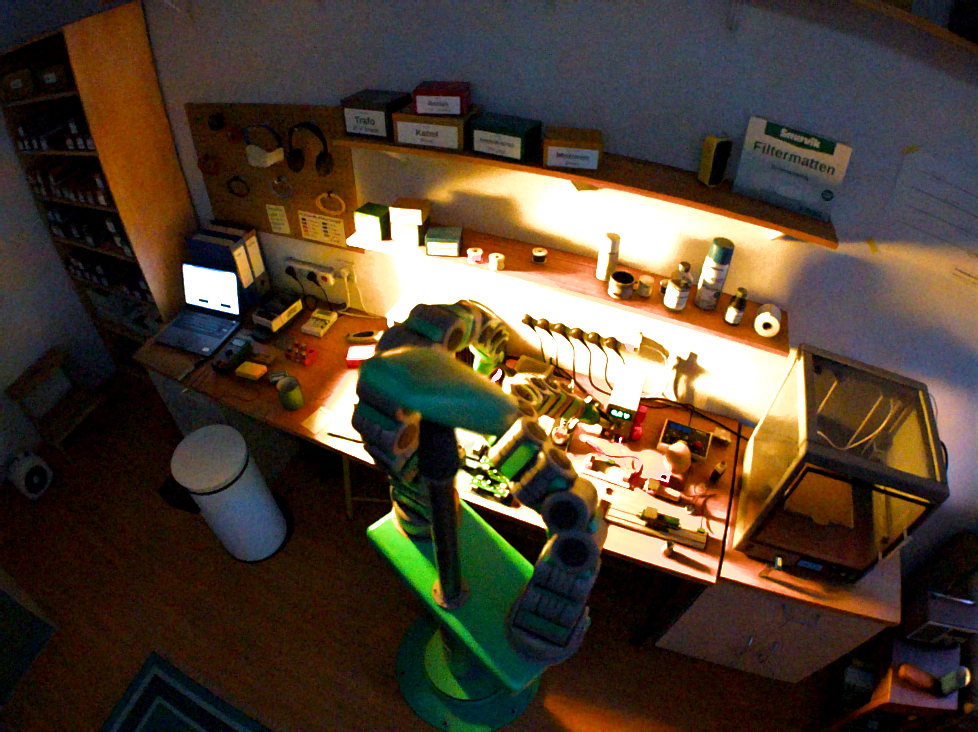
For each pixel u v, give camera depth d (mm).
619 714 1674
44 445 2554
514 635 1088
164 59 1696
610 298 1417
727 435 1629
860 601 1195
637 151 1295
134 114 1728
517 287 1767
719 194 1161
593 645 1881
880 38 820
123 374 2999
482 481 1539
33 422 2340
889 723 1438
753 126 1046
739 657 1631
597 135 1219
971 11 573
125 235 2073
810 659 1458
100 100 1563
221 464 1803
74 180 1973
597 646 1877
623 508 1470
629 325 1671
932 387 1275
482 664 1105
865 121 964
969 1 570
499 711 1671
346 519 2318
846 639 1302
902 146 948
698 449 1580
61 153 1762
